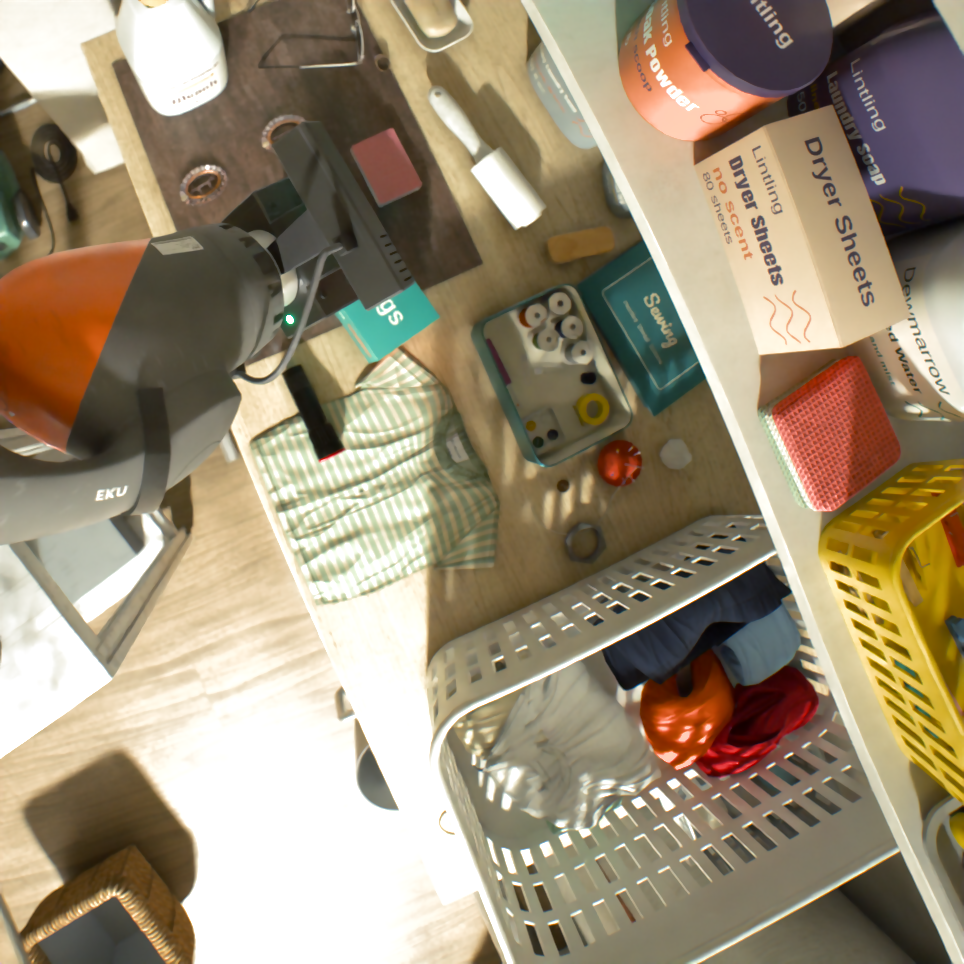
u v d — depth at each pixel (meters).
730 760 0.782
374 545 0.933
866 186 0.565
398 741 0.881
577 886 0.737
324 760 1.675
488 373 0.972
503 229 1.027
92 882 1.447
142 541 1.654
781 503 0.560
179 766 1.669
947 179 0.484
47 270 0.457
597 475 0.956
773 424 0.553
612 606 0.869
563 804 0.758
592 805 0.767
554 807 0.757
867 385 0.544
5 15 1.152
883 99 0.513
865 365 0.567
